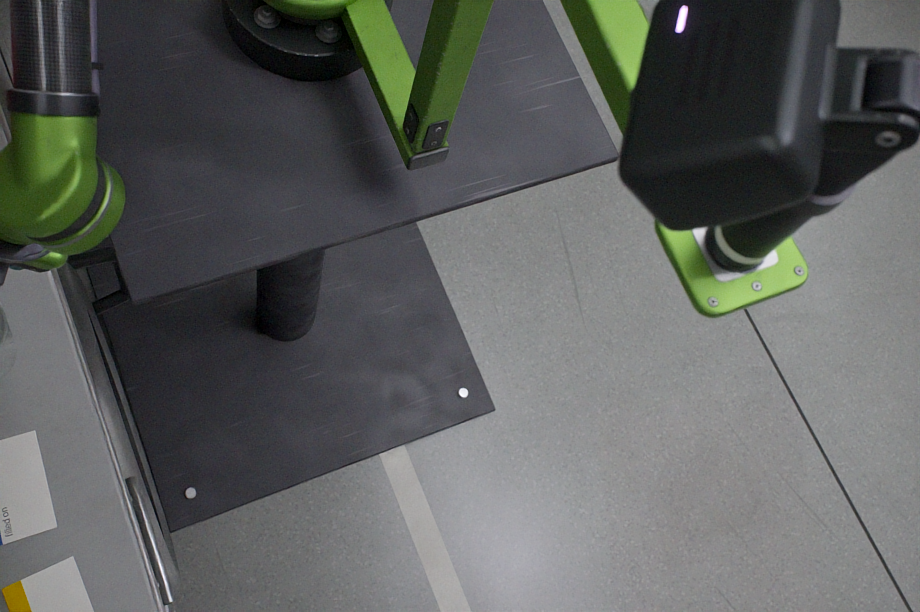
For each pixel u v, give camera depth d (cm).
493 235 205.8
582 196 213.1
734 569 189.2
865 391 208.2
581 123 106.0
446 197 99.8
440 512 182.8
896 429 206.3
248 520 176.2
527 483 187.8
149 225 92.9
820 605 189.7
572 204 211.9
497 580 180.3
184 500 174.2
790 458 199.6
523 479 187.9
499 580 180.3
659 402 198.8
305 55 97.6
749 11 37.6
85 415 87.3
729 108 35.9
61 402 87.4
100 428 87.2
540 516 186.0
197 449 177.8
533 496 187.1
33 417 86.5
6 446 85.0
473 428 189.8
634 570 185.5
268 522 176.7
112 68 98.2
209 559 172.7
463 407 189.6
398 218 97.9
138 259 91.5
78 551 83.3
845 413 205.5
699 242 48.7
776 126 34.4
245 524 175.8
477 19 73.6
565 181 213.7
